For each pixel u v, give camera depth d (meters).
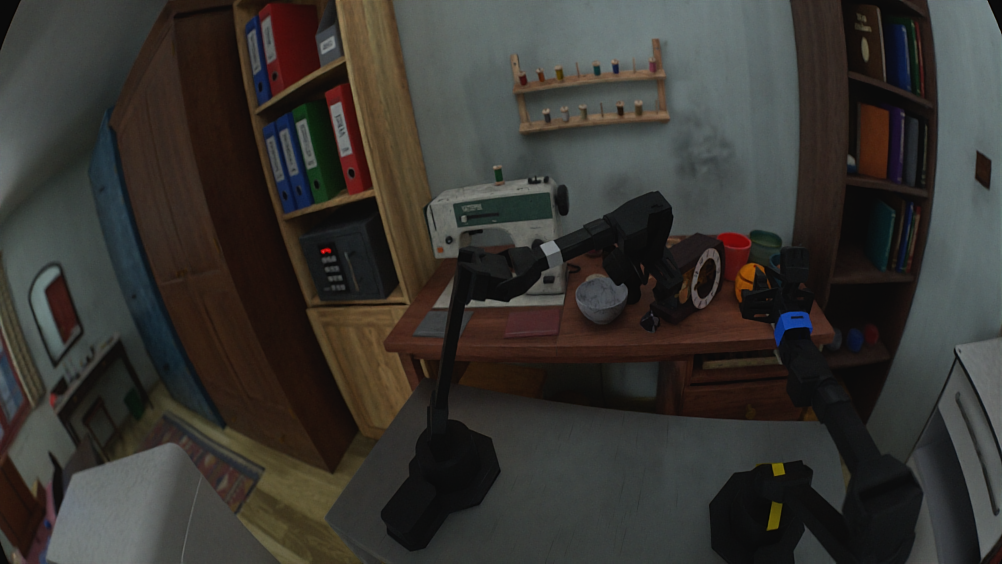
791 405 0.763
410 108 1.201
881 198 0.722
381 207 1.068
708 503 0.552
